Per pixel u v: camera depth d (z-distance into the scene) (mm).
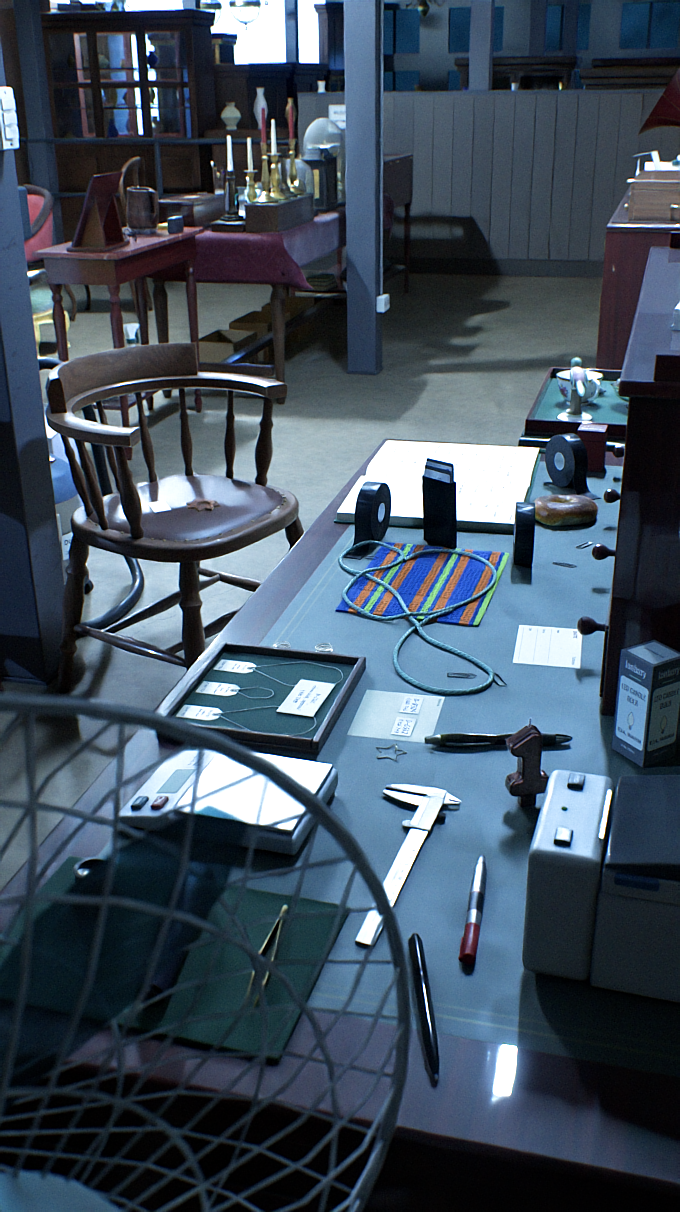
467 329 7167
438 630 1426
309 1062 799
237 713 1229
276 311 5348
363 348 6033
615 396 2483
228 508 2740
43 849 1026
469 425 5161
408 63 16576
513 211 8923
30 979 871
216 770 1087
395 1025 829
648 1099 767
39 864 1006
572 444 1880
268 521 2718
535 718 1226
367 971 880
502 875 984
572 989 860
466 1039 816
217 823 1019
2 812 2445
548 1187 730
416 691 1284
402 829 1046
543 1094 772
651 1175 714
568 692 1278
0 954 896
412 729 1206
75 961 888
